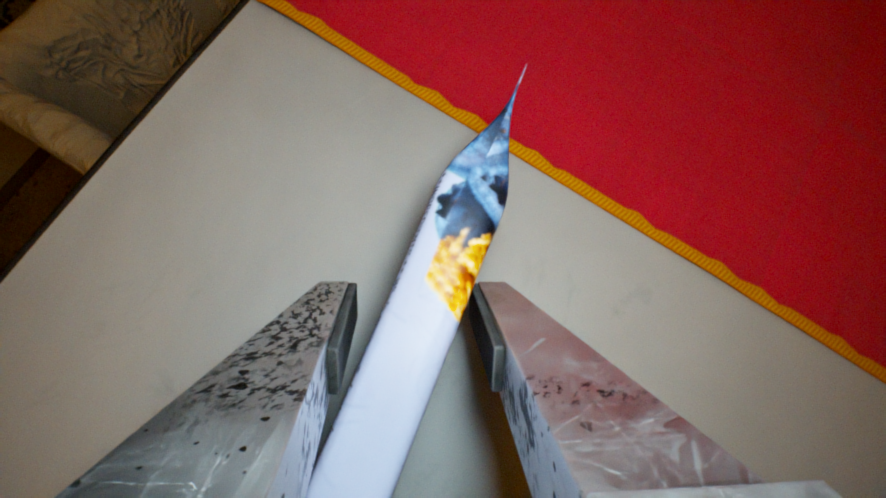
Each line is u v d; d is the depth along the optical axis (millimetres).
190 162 145
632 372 141
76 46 317
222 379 64
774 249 153
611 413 58
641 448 52
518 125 156
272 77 154
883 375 146
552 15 169
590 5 171
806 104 168
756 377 144
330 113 153
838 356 148
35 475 120
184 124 147
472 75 160
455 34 163
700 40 171
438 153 153
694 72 168
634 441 53
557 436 54
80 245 136
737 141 162
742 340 146
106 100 371
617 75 165
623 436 54
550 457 54
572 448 52
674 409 139
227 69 153
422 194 149
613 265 148
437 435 132
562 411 59
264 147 148
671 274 149
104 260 135
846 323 149
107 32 329
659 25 171
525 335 81
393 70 157
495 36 164
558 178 153
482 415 134
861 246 157
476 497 129
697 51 170
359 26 159
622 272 148
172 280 136
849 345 148
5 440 121
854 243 157
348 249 142
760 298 149
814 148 165
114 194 140
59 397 125
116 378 128
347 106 154
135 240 137
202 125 148
